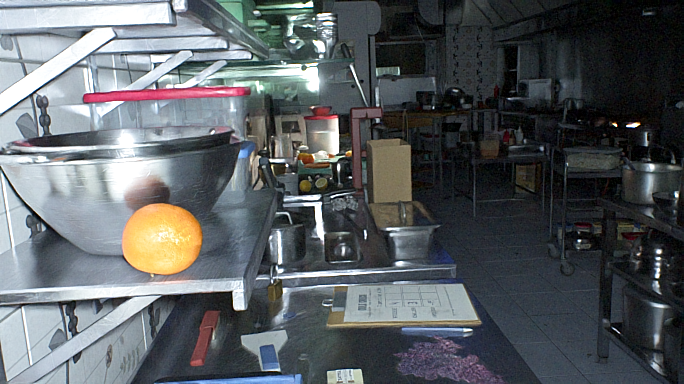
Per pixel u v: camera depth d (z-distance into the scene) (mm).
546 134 6969
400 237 1511
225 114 1763
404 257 1531
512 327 3087
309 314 1248
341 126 5321
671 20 5571
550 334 2985
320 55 1413
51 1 483
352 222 1921
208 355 1076
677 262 2132
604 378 2533
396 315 1210
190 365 1039
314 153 3629
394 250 1523
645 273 2353
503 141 5683
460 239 4824
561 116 6938
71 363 742
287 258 1523
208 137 532
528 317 3207
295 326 1189
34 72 523
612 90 6738
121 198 493
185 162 508
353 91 5588
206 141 536
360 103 5613
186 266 487
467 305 1247
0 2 477
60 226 525
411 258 1534
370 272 1482
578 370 2613
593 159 3754
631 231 4015
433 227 1489
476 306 1253
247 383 723
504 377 952
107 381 860
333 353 1062
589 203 3891
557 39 8178
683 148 4664
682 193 1982
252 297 1364
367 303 1282
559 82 8180
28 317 640
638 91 6198
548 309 3305
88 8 506
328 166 3060
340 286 1401
